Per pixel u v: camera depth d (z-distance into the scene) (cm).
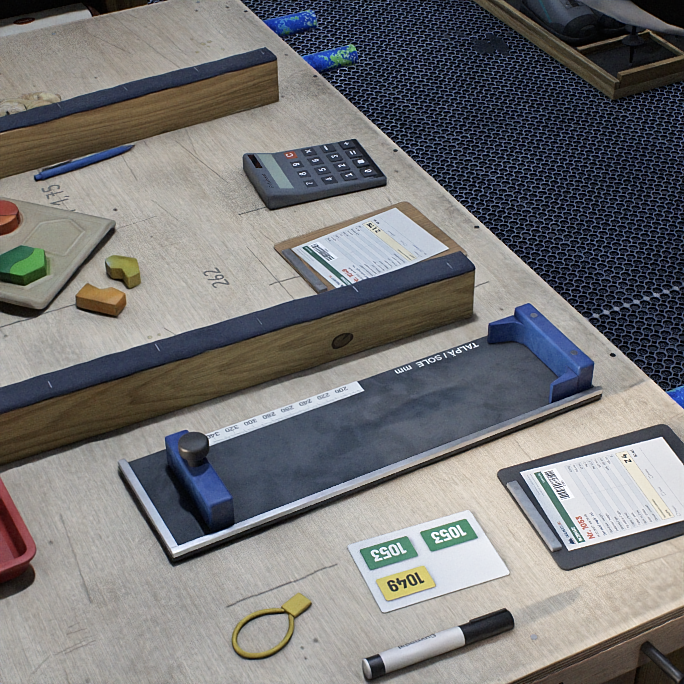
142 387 133.4
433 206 165.9
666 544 122.2
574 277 314.6
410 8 427.6
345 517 125.2
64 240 157.9
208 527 123.3
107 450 132.6
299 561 121.1
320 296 140.6
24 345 145.6
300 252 158.0
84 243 157.3
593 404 137.1
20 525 121.0
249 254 158.4
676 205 337.4
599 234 328.2
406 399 136.8
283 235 161.4
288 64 195.4
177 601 117.6
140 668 112.1
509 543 122.5
